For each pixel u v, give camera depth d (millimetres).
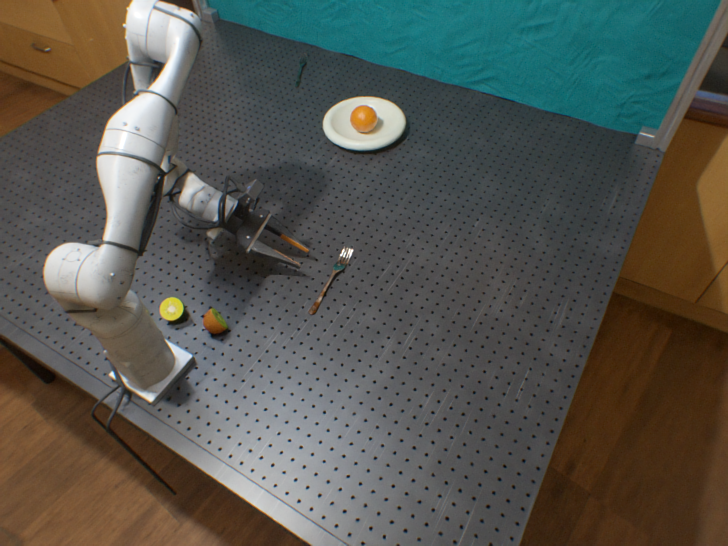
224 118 1590
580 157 1422
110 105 1652
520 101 1589
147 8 831
